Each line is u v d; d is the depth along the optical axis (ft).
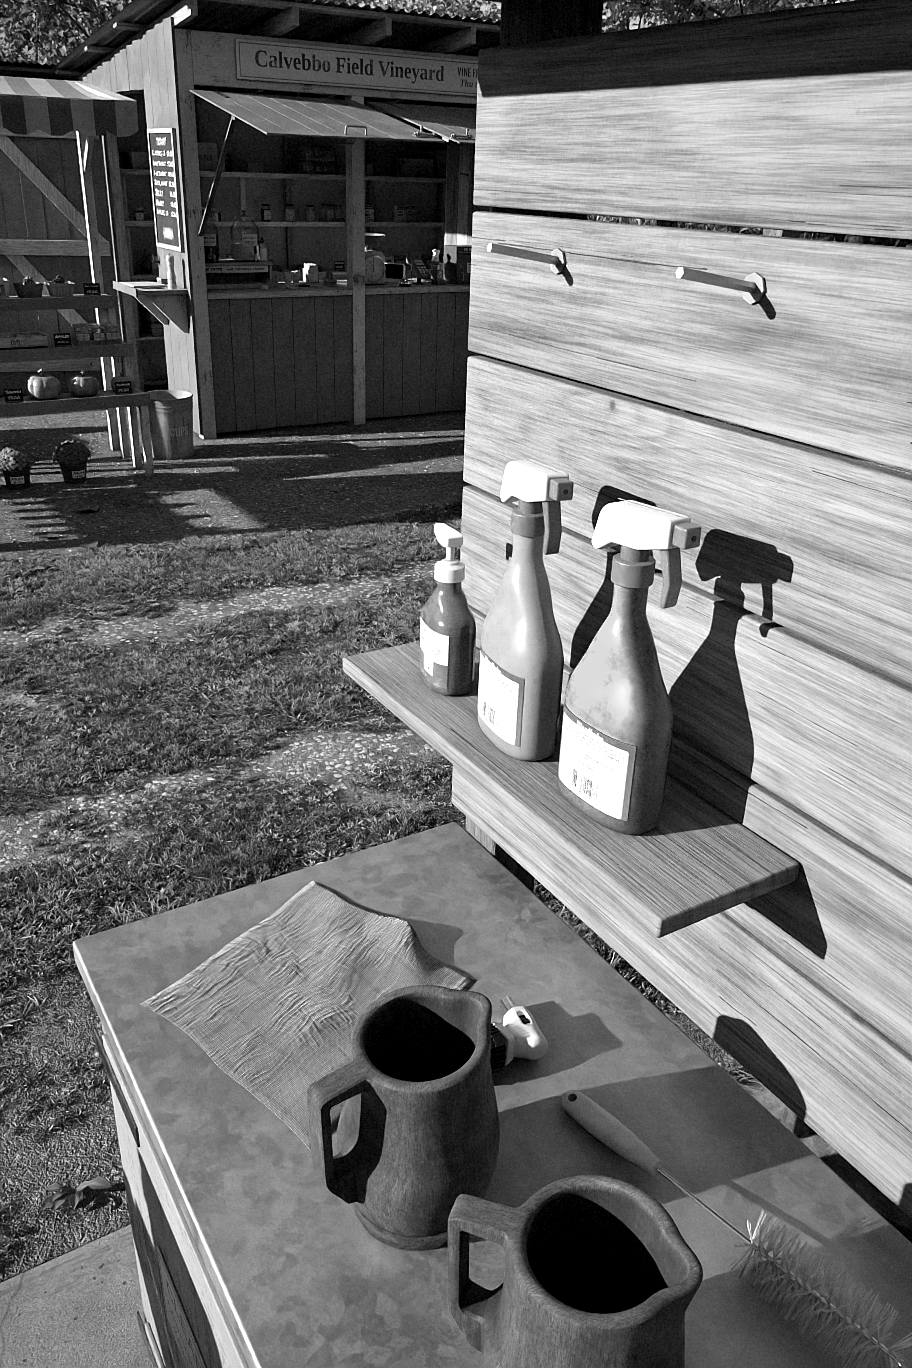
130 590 14.564
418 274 24.291
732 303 2.618
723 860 2.795
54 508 17.915
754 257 2.532
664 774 2.829
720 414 2.725
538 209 3.186
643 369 2.935
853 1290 2.486
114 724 11.116
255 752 10.678
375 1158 2.628
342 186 28.652
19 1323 5.387
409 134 19.105
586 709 2.846
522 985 3.663
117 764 10.374
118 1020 3.457
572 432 3.259
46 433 22.754
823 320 2.402
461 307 24.722
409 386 24.803
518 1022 3.362
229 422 22.869
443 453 22.210
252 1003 3.541
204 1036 3.398
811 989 2.865
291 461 21.232
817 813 2.718
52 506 18.014
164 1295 3.904
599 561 3.274
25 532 16.726
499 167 3.302
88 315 25.553
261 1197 2.881
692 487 2.865
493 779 3.133
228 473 20.268
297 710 11.474
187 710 11.439
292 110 19.476
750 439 2.658
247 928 3.892
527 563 3.069
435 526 3.566
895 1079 2.675
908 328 2.227
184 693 11.822
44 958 7.846
